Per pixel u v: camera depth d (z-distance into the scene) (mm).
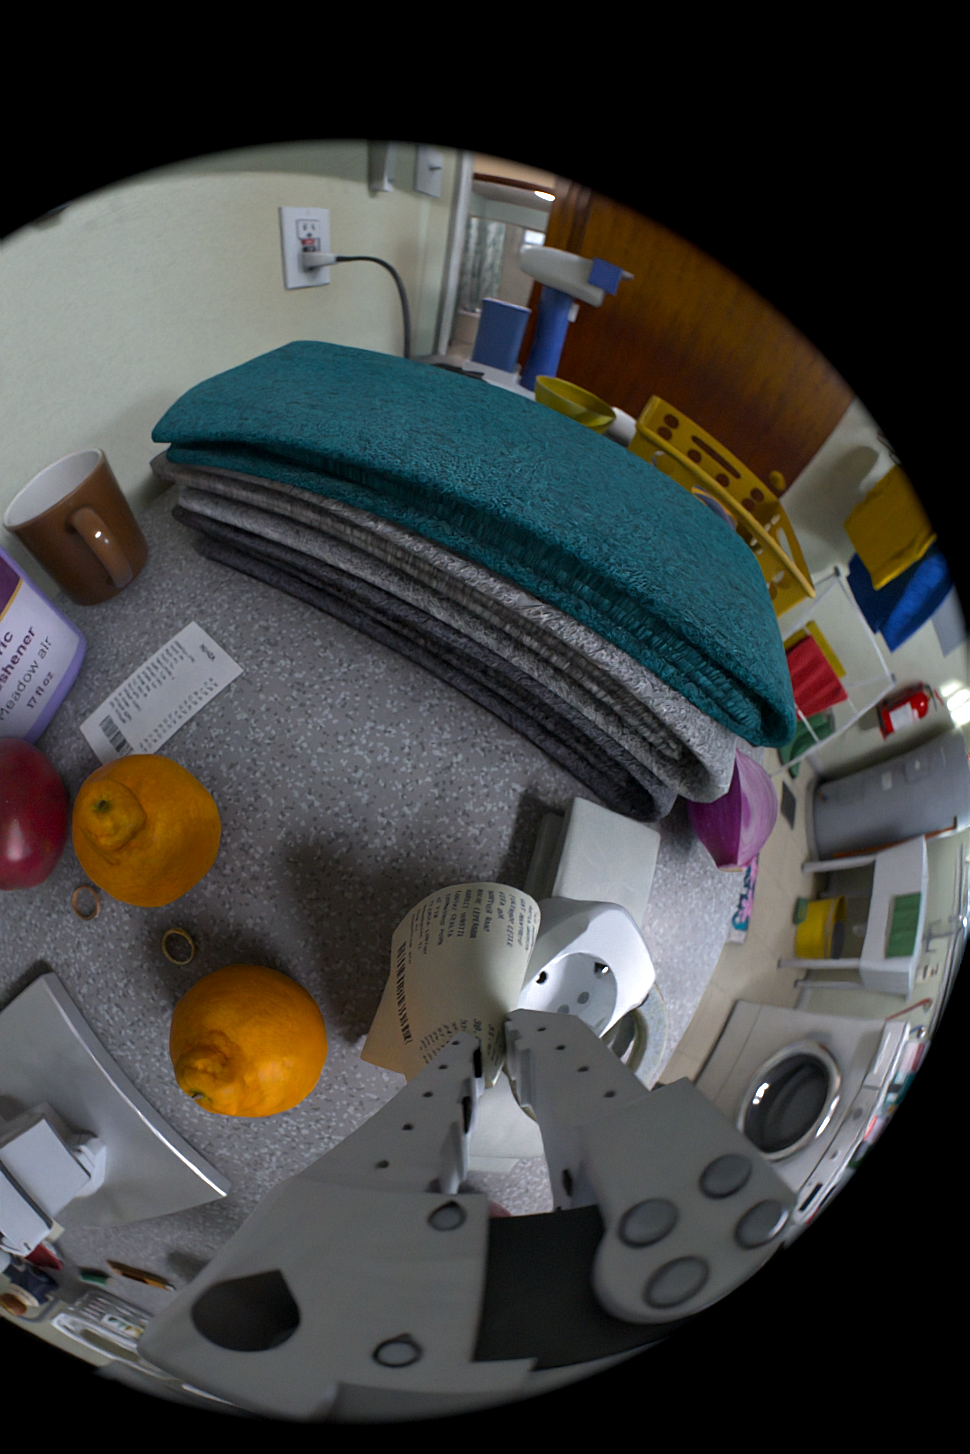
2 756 148
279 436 114
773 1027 634
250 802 202
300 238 97
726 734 120
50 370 101
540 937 125
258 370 132
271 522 180
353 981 181
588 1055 54
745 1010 831
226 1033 118
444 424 117
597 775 195
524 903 120
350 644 223
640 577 97
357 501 133
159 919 187
